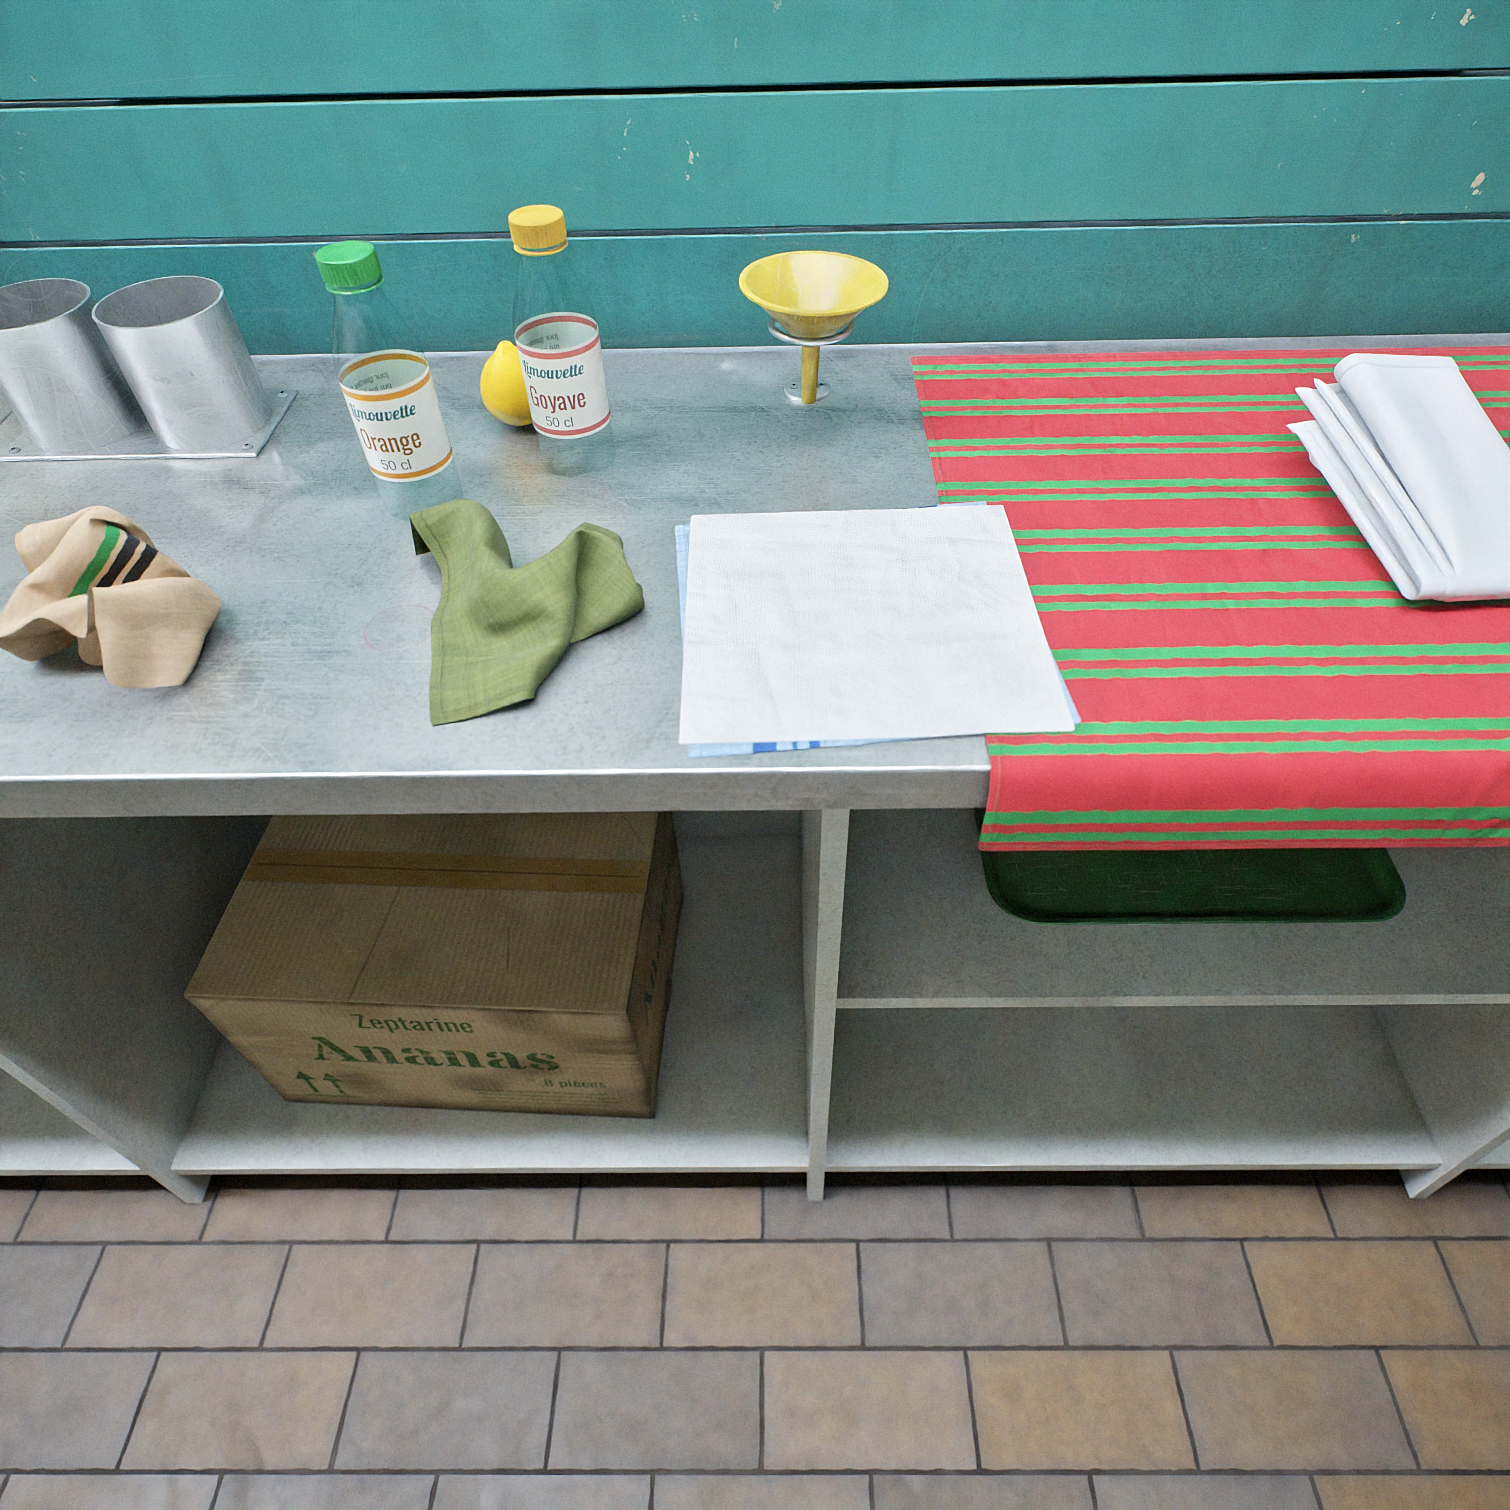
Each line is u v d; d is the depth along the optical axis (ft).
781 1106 4.268
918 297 3.075
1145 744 1.999
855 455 2.773
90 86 2.659
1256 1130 4.159
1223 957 3.235
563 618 2.176
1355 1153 4.088
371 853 3.995
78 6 2.529
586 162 2.794
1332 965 3.208
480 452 2.822
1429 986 3.151
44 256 2.990
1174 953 3.249
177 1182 4.188
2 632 2.112
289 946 3.713
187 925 4.278
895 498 2.627
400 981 3.604
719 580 2.394
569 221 2.911
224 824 4.570
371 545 2.530
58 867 3.520
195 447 2.829
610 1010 3.510
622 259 2.992
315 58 2.611
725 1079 4.354
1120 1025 4.490
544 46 2.590
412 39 2.579
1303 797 1.999
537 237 2.283
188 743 2.069
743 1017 4.553
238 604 2.378
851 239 2.948
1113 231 2.930
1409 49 2.591
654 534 2.538
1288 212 2.888
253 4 2.525
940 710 2.082
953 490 2.639
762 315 3.118
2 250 2.978
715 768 1.994
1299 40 2.577
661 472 2.734
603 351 3.227
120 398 2.845
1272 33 2.566
